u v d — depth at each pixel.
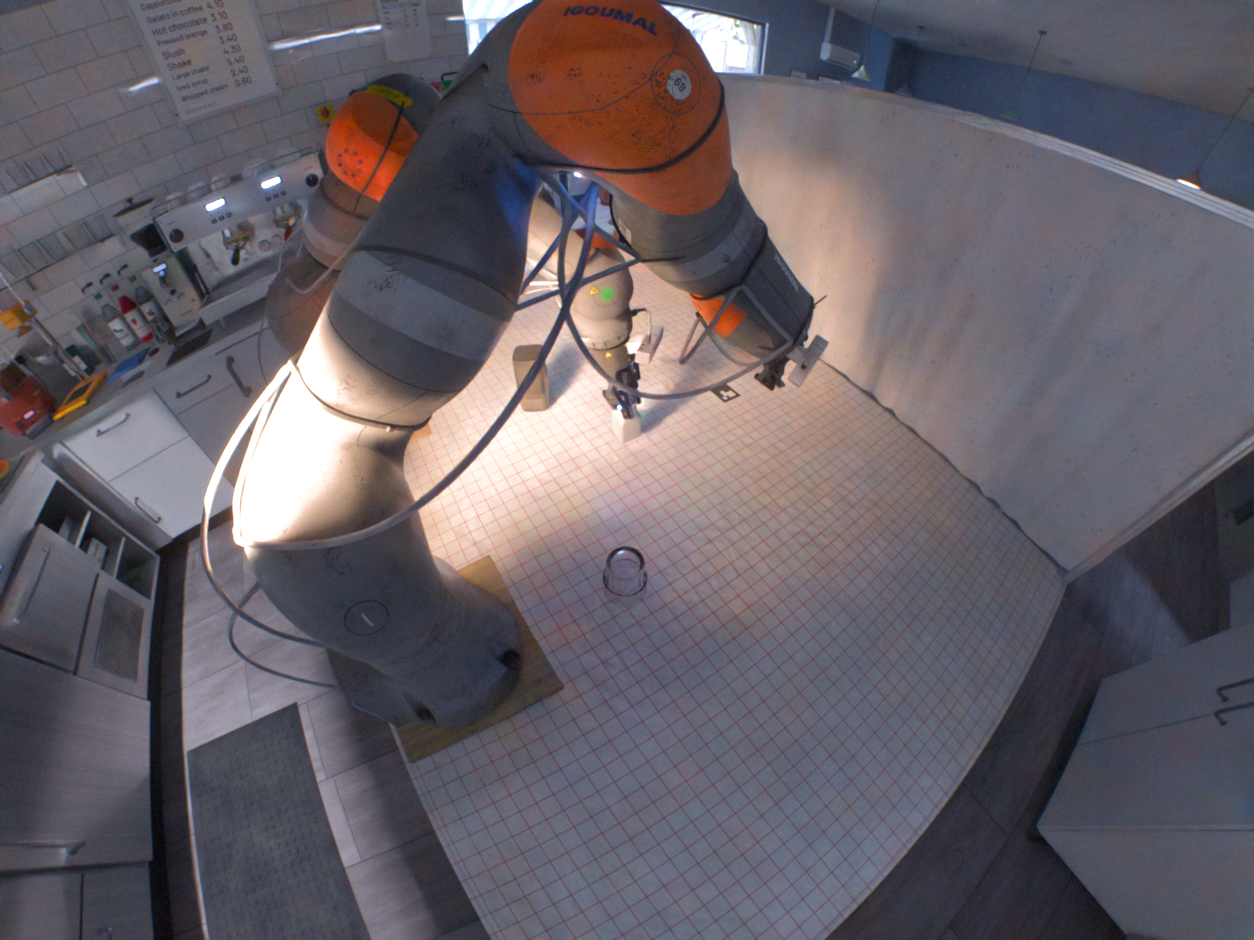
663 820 0.483
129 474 1.210
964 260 0.667
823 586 0.711
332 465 0.294
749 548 0.765
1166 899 0.450
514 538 0.782
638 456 0.907
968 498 0.829
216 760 1.026
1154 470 0.467
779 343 0.512
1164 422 0.428
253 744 1.091
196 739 1.061
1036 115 4.148
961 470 0.875
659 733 0.566
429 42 1.255
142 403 1.113
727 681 0.614
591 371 1.094
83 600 0.885
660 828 0.476
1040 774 0.969
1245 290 0.273
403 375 0.257
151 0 0.630
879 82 5.350
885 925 0.773
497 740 0.555
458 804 0.488
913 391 0.924
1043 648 1.276
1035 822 0.861
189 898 0.720
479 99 0.217
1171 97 2.502
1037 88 3.901
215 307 1.145
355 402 0.278
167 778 0.946
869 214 0.800
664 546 0.771
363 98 0.342
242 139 1.123
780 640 0.652
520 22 0.171
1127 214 0.368
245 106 1.046
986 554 0.731
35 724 0.570
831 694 0.587
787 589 0.711
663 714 0.585
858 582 0.712
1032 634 0.605
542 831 0.472
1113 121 3.291
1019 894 0.742
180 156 1.013
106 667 0.894
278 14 0.885
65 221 0.860
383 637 0.316
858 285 0.934
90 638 0.876
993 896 0.758
